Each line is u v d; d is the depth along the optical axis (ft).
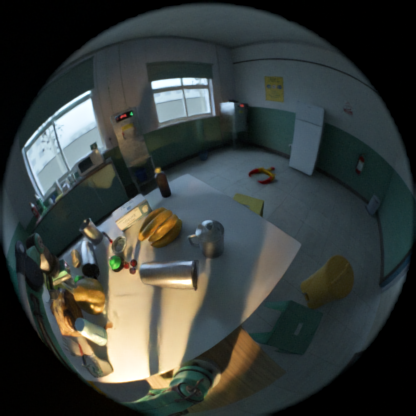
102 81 2.692
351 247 3.068
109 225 1.975
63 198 3.555
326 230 3.980
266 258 1.332
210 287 1.190
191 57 4.554
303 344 0.961
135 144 6.086
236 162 8.669
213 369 0.617
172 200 2.243
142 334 0.817
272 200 5.586
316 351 1.139
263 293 1.067
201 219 1.858
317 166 7.243
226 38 3.156
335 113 3.697
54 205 3.172
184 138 8.603
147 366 0.535
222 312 0.996
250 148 10.769
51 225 3.258
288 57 2.928
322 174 7.093
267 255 1.355
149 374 0.456
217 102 8.320
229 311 0.995
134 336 0.784
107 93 3.488
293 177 6.872
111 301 1.044
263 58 4.293
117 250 1.549
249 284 1.160
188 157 9.696
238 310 0.990
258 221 1.719
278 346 1.114
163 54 3.498
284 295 2.814
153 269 1.102
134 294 1.143
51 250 3.417
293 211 4.968
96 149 4.267
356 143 3.505
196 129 8.009
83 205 4.594
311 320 1.244
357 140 3.311
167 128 7.371
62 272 0.442
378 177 2.732
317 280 2.169
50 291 0.246
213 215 1.889
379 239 2.435
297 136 5.987
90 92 2.755
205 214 1.919
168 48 3.235
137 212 1.899
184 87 6.347
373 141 2.030
